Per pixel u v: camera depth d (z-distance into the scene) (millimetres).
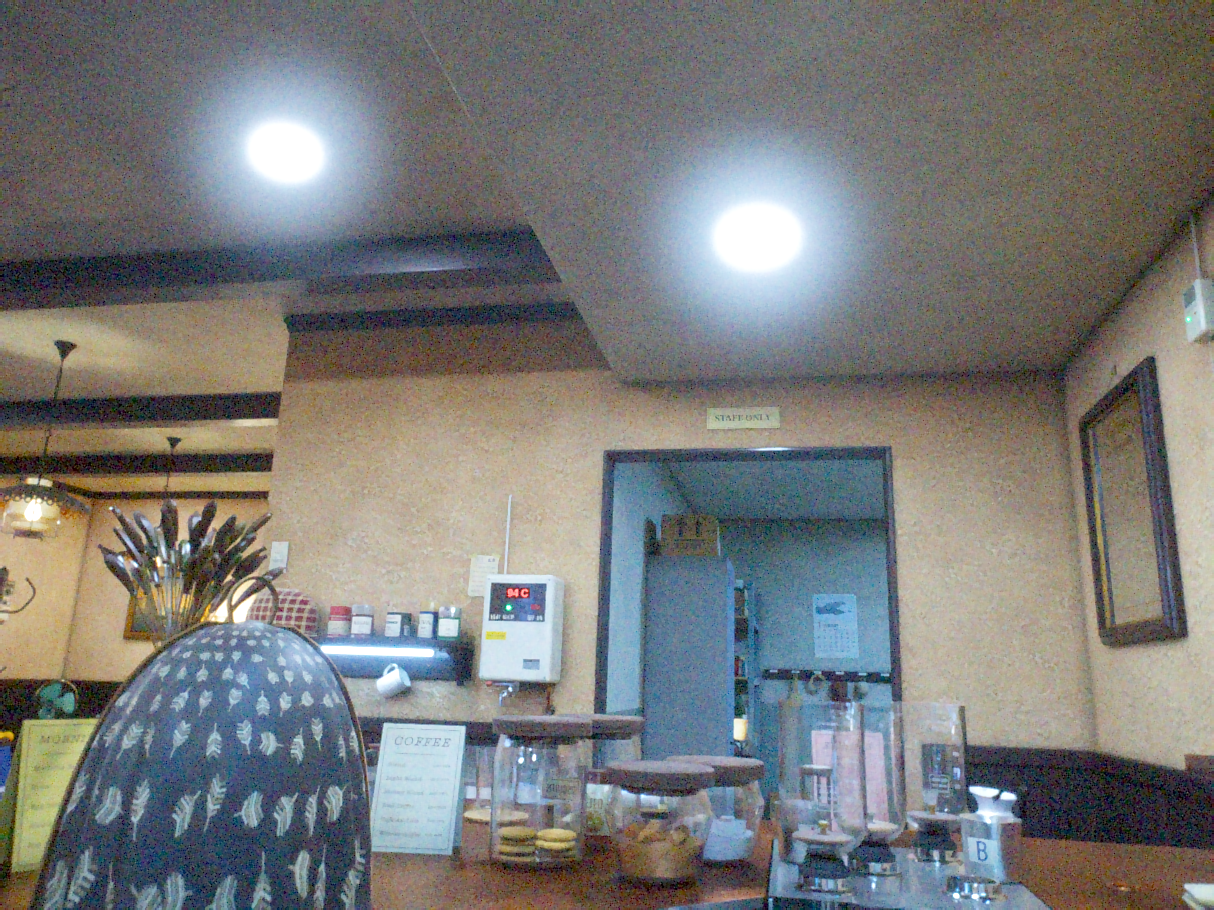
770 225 2189
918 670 2958
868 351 3002
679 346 3019
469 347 3567
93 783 642
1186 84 1643
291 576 3471
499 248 2941
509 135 1874
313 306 3627
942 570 3021
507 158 1957
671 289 2582
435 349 3594
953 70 1628
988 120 1767
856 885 910
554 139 1882
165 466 6291
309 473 3565
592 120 1813
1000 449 3081
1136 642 2472
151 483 7344
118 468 6360
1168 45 1547
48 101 2355
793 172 1971
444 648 3266
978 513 3044
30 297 3303
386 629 3230
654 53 1613
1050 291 2506
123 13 2025
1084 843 1221
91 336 4055
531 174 2016
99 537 7718
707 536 4328
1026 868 1031
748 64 1632
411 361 3601
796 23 1527
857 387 3229
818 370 3200
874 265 2390
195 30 2071
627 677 3780
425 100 2294
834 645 6351
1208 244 2020
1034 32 1528
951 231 2199
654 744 4123
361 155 2550
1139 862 1094
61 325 3935
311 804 671
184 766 638
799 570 6529
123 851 610
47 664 7313
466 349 3568
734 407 3299
